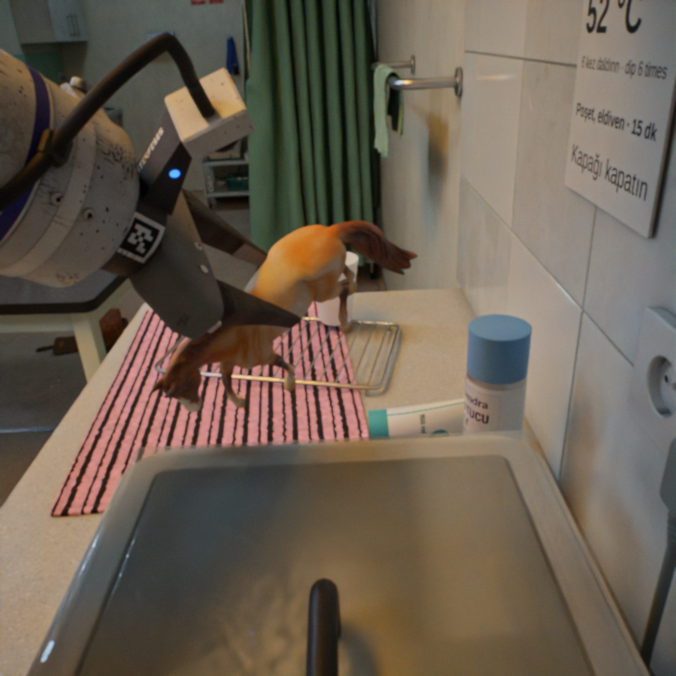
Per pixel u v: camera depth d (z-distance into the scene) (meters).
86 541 0.610
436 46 1.325
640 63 0.420
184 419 0.792
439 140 1.349
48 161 0.258
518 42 0.715
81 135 0.282
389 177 2.781
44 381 2.787
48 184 0.269
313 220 3.312
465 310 1.059
